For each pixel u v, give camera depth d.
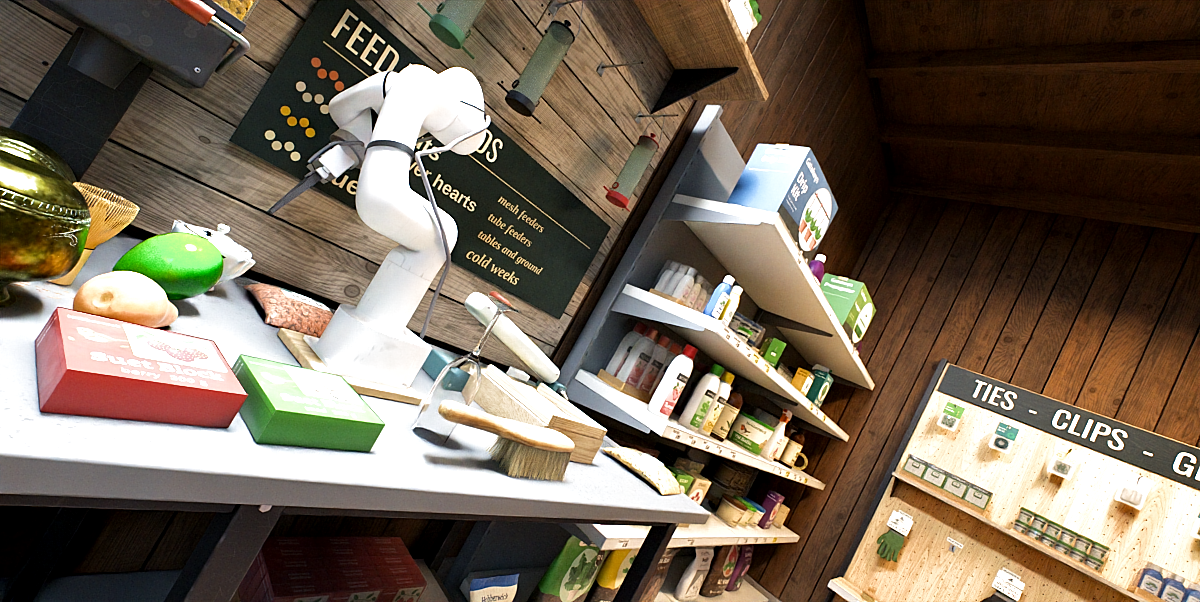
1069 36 2.005
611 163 1.504
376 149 0.658
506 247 1.324
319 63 0.904
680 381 1.472
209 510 0.417
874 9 2.337
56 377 0.336
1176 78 1.948
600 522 0.871
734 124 1.919
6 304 0.427
